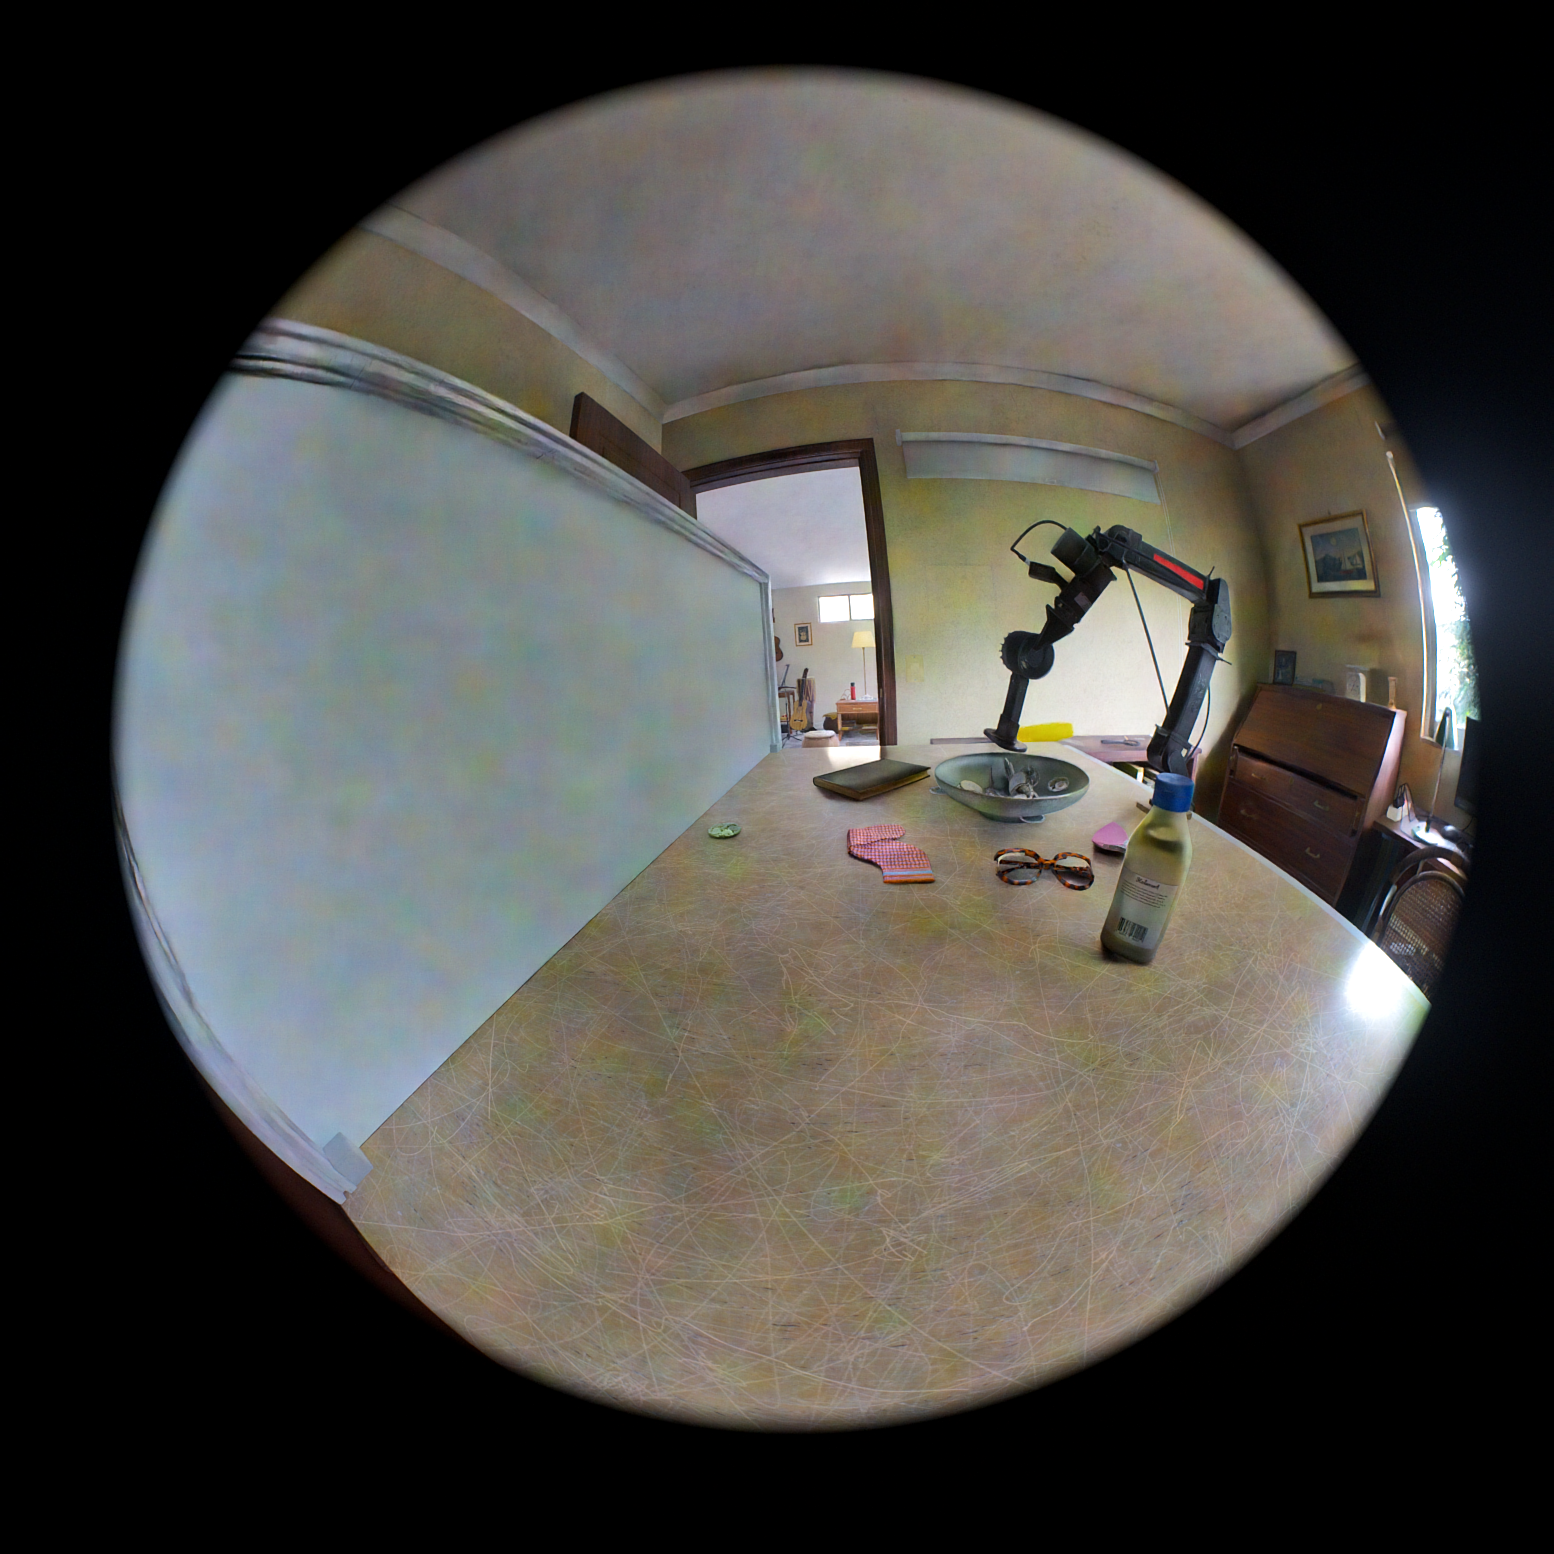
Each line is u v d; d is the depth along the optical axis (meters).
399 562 0.181
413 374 0.105
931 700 1.597
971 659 1.522
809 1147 0.164
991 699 1.539
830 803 0.802
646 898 0.480
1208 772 1.317
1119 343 0.626
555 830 0.384
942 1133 0.160
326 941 0.110
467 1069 0.176
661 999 0.305
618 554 0.492
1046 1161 0.114
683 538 0.690
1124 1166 0.082
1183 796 0.221
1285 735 0.810
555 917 0.365
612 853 0.486
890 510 1.447
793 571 5.288
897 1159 0.147
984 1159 0.132
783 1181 0.139
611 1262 0.063
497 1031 0.228
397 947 0.172
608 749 0.491
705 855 0.604
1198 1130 0.070
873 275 0.657
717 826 0.697
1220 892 0.286
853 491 2.613
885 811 0.735
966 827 0.627
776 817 0.748
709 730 0.830
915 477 1.368
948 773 0.747
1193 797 1.367
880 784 0.827
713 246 0.497
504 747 0.318
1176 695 0.493
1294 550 0.659
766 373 1.287
